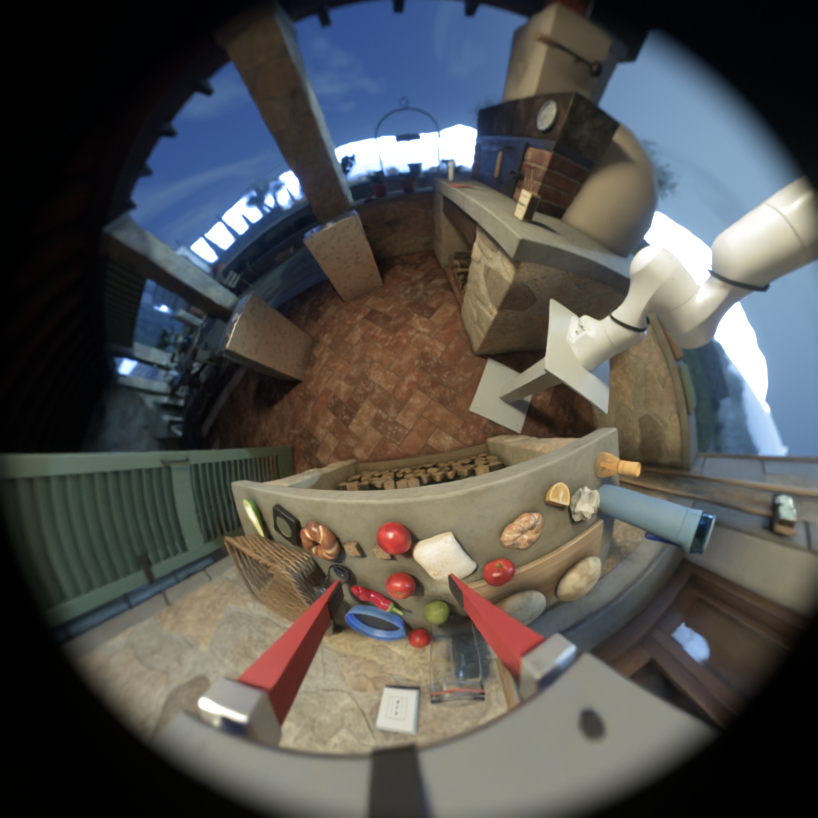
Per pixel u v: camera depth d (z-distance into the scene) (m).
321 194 0.479
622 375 0.687
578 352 0.360
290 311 1.462
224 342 0.471
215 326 1.854
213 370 1.535
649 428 0.468
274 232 1.389
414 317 1.303
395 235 1.181
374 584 0.220
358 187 1.256
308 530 0.217
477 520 0.242
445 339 1.256
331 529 0.248
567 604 0.144
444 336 1.260
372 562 0.233
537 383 0.678
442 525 0.244
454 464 0.945
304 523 0.250
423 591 0.214
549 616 0.138
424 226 1.113
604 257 0.253
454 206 0.532
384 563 0.232
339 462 1.066
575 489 0.233
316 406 1.233
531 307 0.631
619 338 0.206
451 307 1.303
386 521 0.249
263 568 0.195
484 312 0.810
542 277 0.416
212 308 0.797
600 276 0.297
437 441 1.147
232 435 1.264
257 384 1.331
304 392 1.261
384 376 1.235
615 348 0.234
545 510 0.233
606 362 0.367
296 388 1.274
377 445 1.159
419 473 0.886
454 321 1.278
